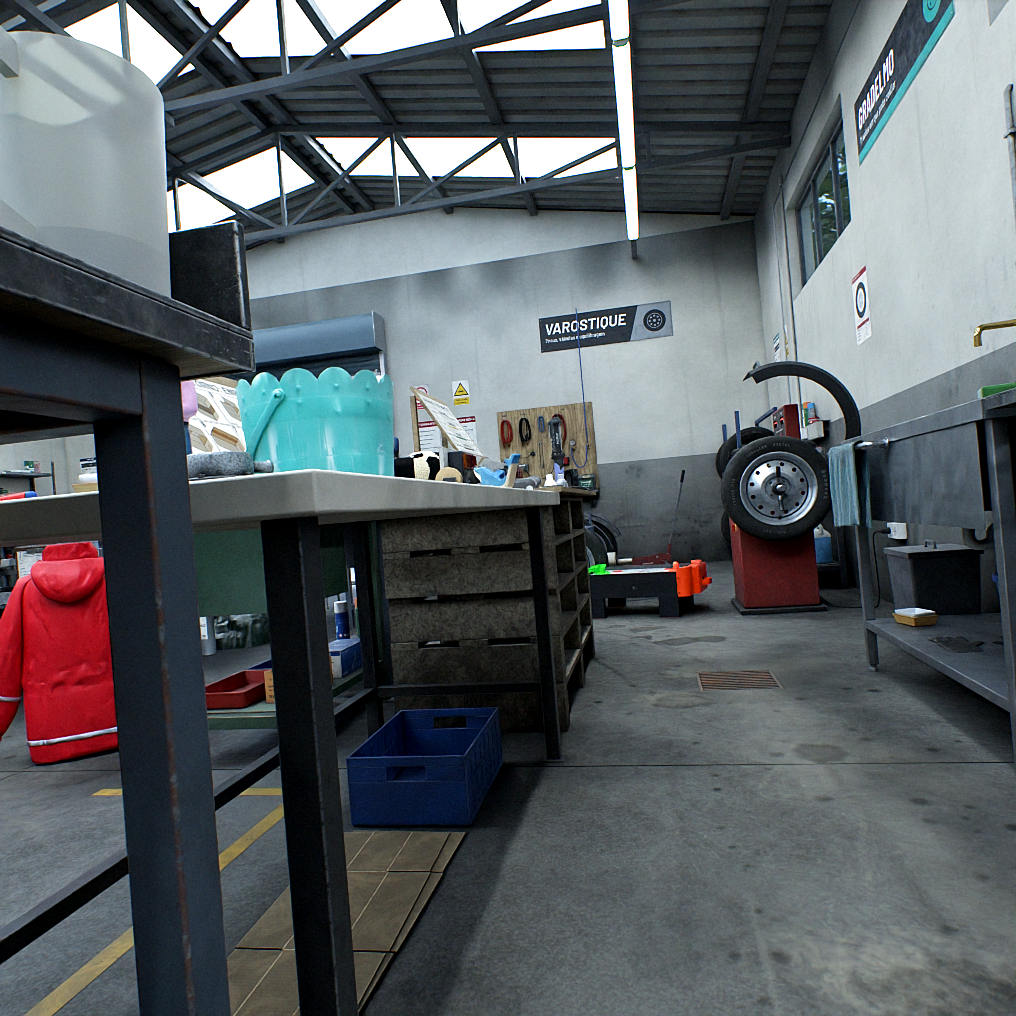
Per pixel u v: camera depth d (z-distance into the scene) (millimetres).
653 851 1463
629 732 2234
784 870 1348
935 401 3309
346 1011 657
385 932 1236
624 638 3793
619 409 7971
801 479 4168
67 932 1341
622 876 1376
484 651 2352
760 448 3982
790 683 2642
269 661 2767
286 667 650
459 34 4173
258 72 5956
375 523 2909
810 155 5128
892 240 3676
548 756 2038
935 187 3115
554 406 8102
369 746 1832
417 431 2791
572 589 2850
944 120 2975
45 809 1991
